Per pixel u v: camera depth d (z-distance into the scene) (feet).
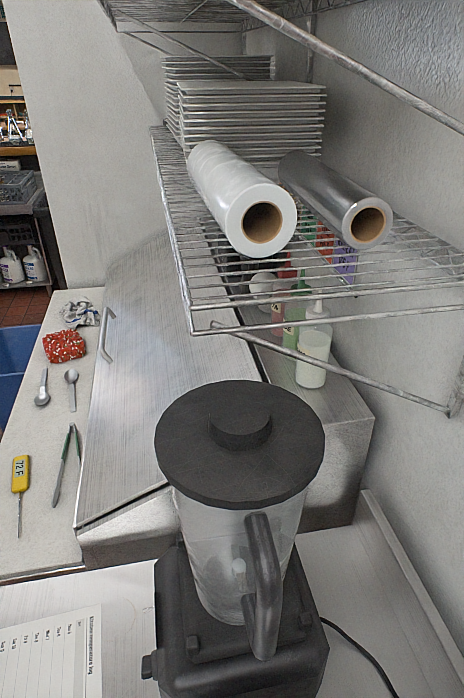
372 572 2.505
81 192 5.292
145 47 4.649
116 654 2.165
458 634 1.996
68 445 3.412
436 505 2.061
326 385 2.673
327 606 2.350
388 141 2.142
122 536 2.574
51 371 4.257
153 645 2.197
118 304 4.607
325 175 1.895
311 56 2.920
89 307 5.241
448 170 1.739
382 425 2.510
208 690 1.649
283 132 2.393
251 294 1.365
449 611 2.047
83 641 2.210
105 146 5.077
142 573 2.506
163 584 1.964
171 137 4.181
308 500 2.717
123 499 2.490
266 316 3.398
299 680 1.695
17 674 2.093
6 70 29.980
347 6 2.404
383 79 1.105
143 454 2.692
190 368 3.135
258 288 3.374
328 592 2.412
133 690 2.040
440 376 1.928
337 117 2.669
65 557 2.659
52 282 11.962
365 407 2.502
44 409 3.792
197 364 3.132
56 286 12.703
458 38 1.611
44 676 2.085
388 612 2.323
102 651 2.176
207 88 2.226
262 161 2.461
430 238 1.823
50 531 2.807
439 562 2.086
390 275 2.253
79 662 2.133
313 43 1.034
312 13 2.758
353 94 2.440
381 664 2.123
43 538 2.766
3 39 28.814
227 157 1.873
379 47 2.134
